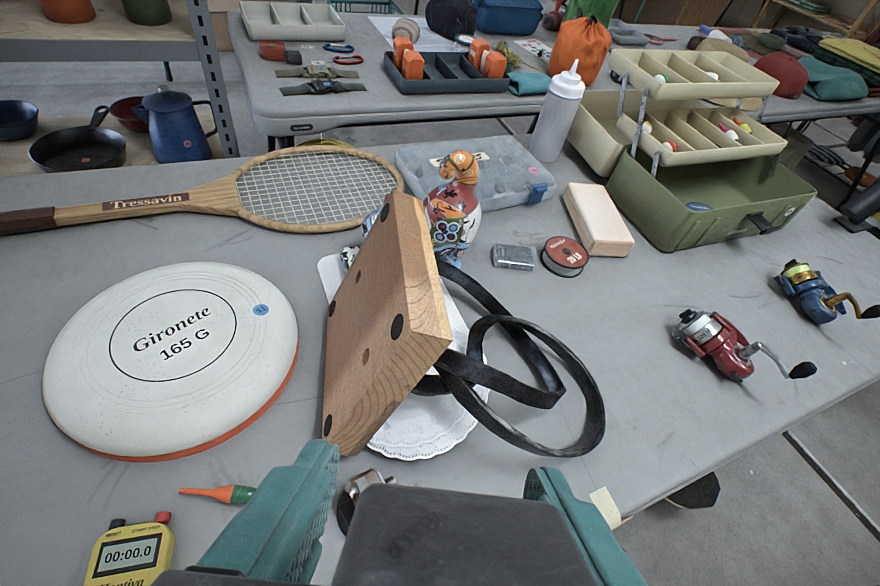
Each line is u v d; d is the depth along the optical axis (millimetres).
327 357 508
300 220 699
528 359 590
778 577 1151
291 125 943
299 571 116
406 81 1023
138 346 464
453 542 54
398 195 462
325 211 724
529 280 693
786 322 727
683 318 643
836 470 1398
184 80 2355
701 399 592
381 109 1005
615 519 470
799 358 675
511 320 560
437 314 354
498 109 1136
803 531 1246
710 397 597
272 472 124
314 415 490
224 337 488
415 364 355
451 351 426
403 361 349
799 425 1492
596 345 626
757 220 792
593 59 1200
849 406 1585
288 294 597
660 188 769
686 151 798
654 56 886
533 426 525
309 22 1190
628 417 555
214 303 516
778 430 585
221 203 667
